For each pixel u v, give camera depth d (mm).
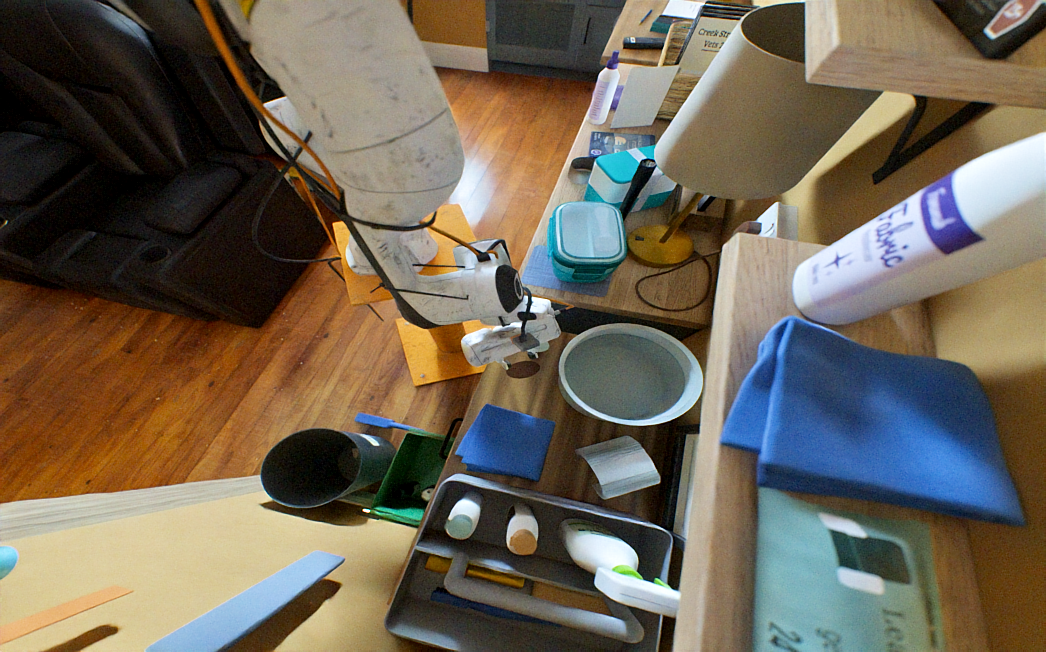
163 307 1332
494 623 520
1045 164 166
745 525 227
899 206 233
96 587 461
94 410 1451
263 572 593
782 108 375
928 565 206
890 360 254
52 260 1254
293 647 431
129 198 1410
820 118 379
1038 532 199
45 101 1140
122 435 1406
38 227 1265
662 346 630
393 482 1198
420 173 267
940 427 226
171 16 207
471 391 1482
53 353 1565
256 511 883
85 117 1191
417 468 1344
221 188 1204
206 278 1266
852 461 221
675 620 475
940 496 204
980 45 238
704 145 444
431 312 464
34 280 1526
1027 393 222
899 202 363
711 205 748
